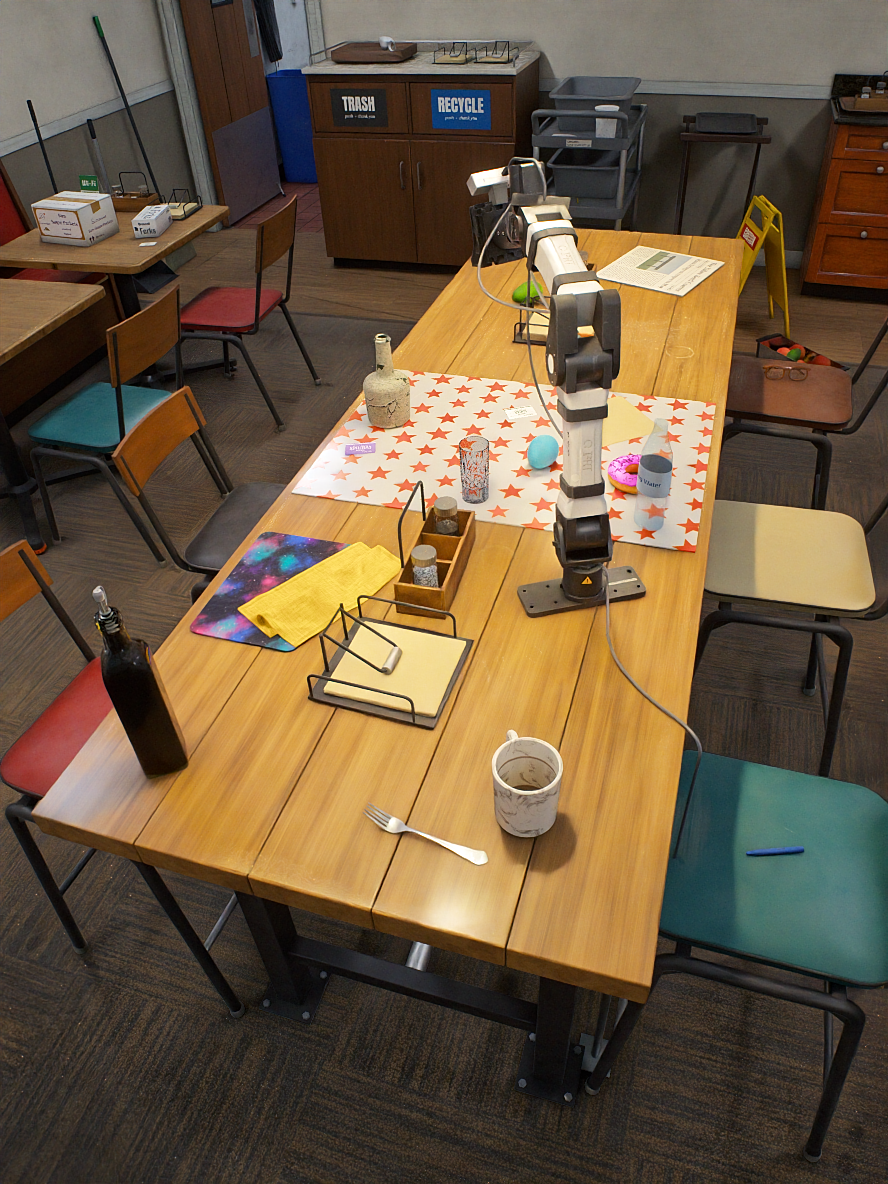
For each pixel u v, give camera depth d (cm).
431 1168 154.9
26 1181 155.0
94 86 460.9
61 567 299.2
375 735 116.8
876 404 362.2
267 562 146.6
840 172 404.5
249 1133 160.6
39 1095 166.8
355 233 492.8
